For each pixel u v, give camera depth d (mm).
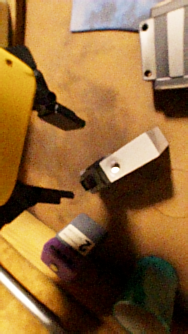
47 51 250
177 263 257
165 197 234
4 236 343
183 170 210
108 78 219
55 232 392
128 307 249
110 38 200
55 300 281
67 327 250
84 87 240
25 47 127
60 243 251
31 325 241
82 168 290
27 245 341
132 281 236
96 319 269
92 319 268
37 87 137
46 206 376
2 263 313
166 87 164
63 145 295
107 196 283
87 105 248
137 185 249
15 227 371
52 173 331
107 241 317
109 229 304
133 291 215
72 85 249
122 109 224
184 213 227
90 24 203
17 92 104
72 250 251
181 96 184
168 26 142
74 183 310
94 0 191
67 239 260
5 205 132
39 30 245
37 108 151
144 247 279
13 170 105
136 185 250
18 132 106
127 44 193
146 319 238
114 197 276
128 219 277
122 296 217
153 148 162
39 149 328
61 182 326
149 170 233
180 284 266
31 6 238
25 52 127
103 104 235
